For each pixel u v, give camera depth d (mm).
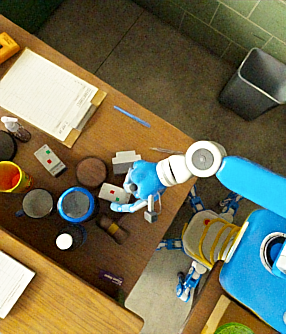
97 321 526
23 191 717
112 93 842
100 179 757
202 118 1857
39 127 785
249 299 759
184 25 1893
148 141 826
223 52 1908
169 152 822
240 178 440
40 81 813
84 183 749
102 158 796
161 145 829
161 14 1924
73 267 725
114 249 748
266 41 1635
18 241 538
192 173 487
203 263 1381
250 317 902
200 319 887
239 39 1733
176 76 1896
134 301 1560
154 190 520
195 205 1484
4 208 732
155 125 840
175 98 1860
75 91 822
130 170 566
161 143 830
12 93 794
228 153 1829
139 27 1937
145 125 829
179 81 1891
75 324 520
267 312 758
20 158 764
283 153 1885
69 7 1894
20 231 725
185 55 1941
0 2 1359
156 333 1541
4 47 796
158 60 1903
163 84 1870
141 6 1966
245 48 1768
